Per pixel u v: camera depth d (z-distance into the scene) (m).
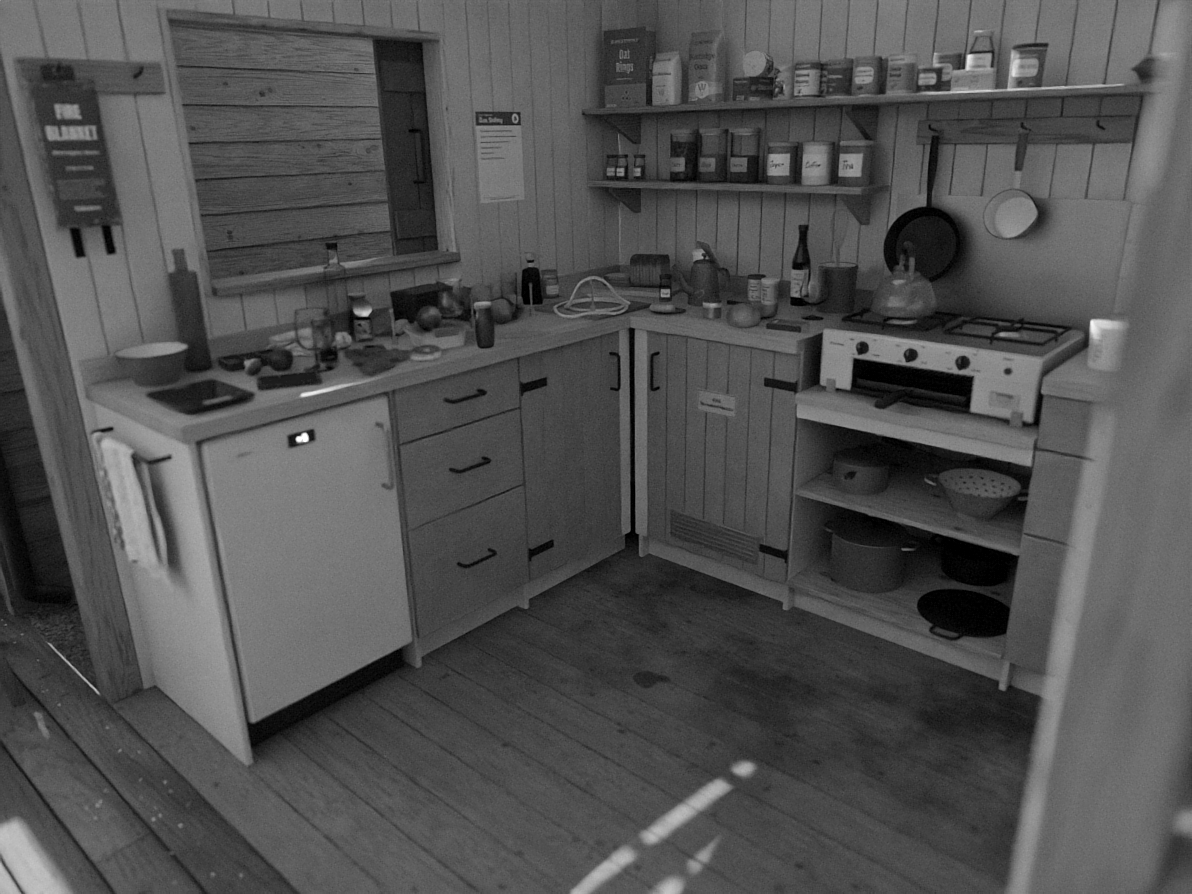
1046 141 2.473
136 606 2.427
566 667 2.562
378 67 2.754
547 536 2.856
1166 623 0.574
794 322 2.646
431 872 1.856
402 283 2.862
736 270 3.287
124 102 2.143
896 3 2.662
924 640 2.583
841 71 2.655
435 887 1.819
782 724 2.297
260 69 3.158
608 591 2.984
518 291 3.232
